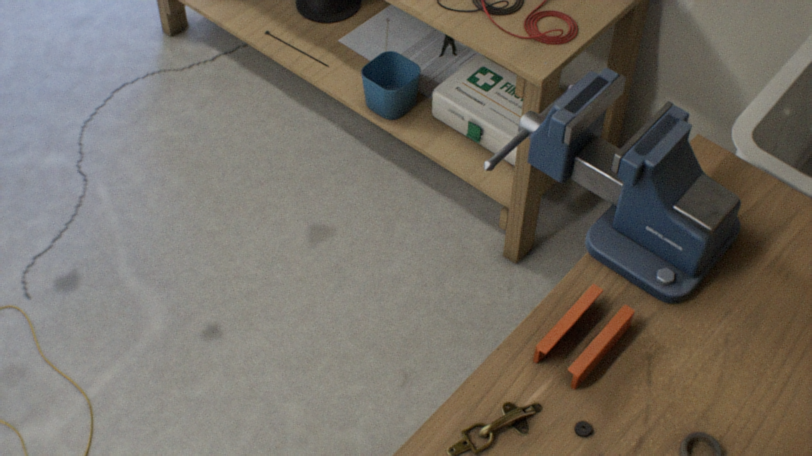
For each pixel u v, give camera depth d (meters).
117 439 1.945
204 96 2.555
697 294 1.058
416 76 2.222
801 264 1.084
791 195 1.147
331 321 2.127
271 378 2.038
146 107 2.530
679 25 2.056
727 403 0.975
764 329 1.030
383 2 2.543
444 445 0.947
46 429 1.955
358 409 1.995
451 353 2.079
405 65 2.276
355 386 2.029
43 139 2.460
